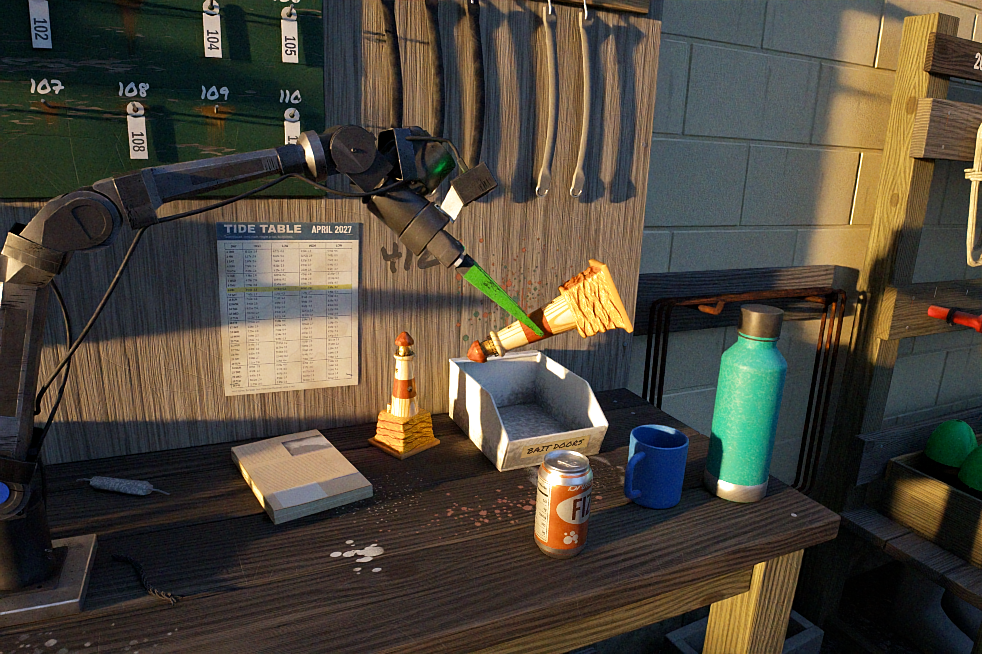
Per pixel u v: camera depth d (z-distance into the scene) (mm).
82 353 921
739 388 881
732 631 960
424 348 1145
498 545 803
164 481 916
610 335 1307
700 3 1338
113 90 843
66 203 576
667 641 1619
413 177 729
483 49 1048
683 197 1447
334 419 1110
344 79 973
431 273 1114
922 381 2042
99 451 965
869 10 1538
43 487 674
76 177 852
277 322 1024
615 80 1162
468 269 720
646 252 1445
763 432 887
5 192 821
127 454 983
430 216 738
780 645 970
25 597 638
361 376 1110
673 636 1623
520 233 1164
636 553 796
